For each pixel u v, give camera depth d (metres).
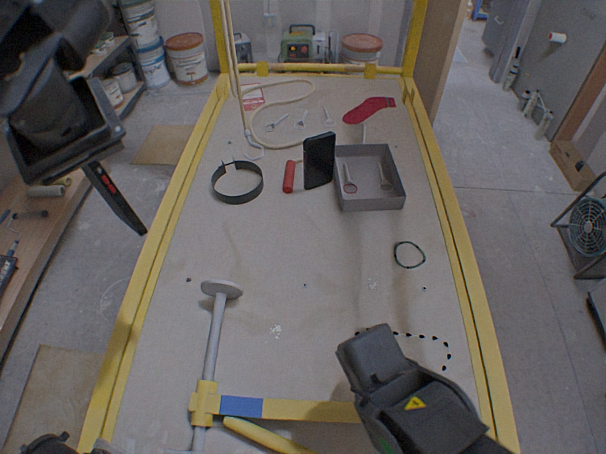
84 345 1.307
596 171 1.842
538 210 1.782
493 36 2.946
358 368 0.311
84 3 0.200
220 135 0.961
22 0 0.152
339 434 0.484
